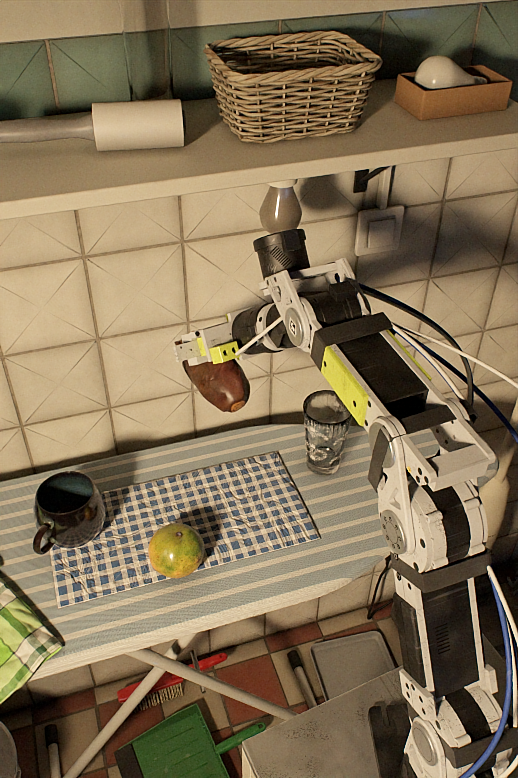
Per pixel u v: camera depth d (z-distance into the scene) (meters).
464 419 0.627
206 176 0.790
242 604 1.011
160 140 0.822
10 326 1.103
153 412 1.305
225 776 1.613
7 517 1.127
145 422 1.314
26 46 0.872
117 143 0.818
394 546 0.652
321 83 0.817
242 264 1.165
